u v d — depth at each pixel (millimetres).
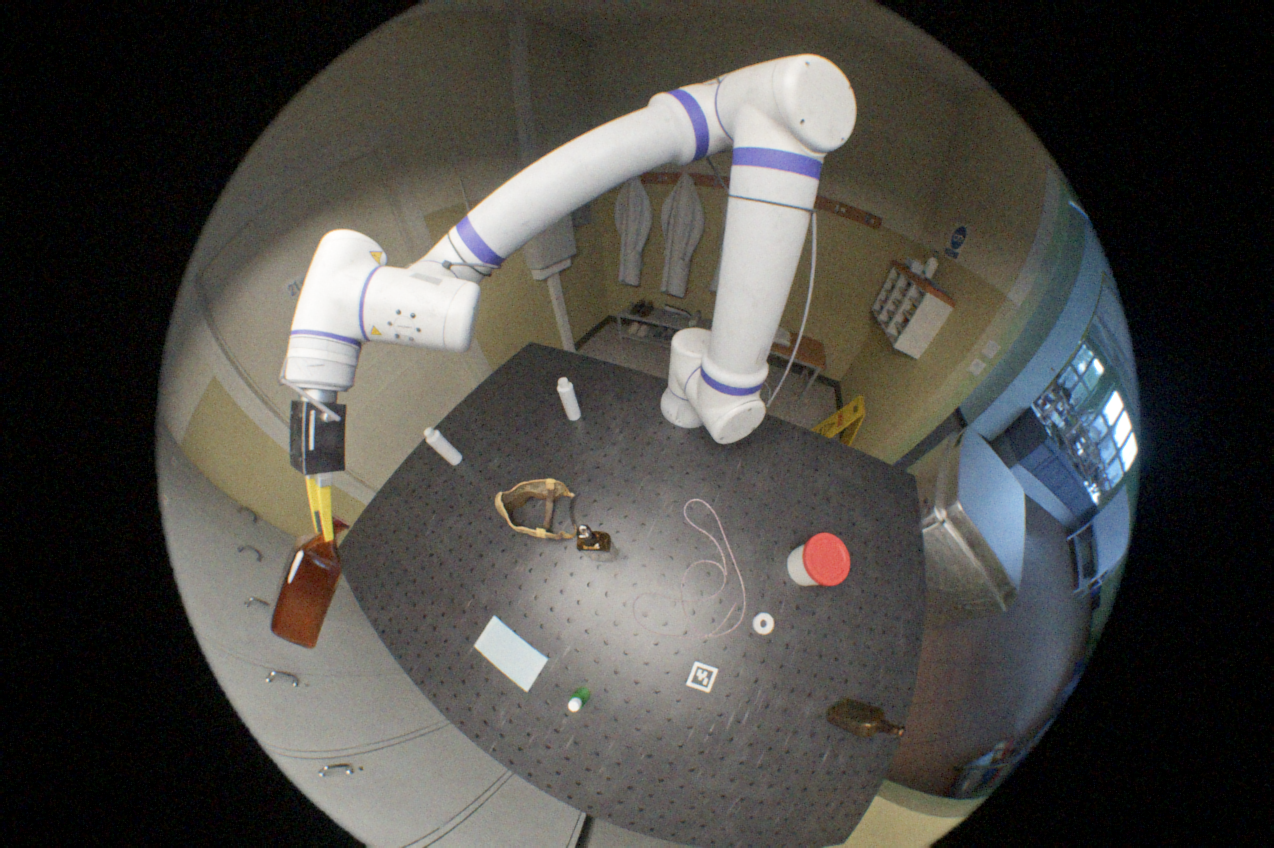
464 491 693
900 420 1147
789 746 305
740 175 235
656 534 636
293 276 377
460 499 676
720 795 246
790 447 806
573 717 369
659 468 755
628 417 875
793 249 288
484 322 1466
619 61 749
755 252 301
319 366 148
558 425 854
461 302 234
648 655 462
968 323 644
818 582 457
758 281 334
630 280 2210
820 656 433
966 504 525
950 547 565
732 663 444
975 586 460
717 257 1912
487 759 400
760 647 461
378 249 175
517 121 817
